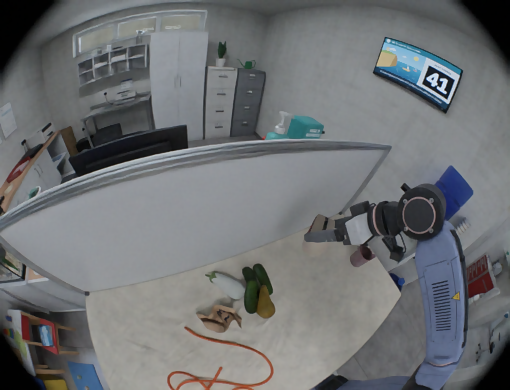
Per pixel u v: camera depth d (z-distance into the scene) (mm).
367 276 720
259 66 2327
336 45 1061
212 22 1406
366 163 640
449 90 387
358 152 527
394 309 1159
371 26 626
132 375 234
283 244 795
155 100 1762
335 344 470
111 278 411
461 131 452
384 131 1083
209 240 513
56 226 172
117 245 322
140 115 2107
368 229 261
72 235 215
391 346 848
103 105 1551
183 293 550
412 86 649
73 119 1311
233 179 359
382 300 620
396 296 633
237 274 654
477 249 1211
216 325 467
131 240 337
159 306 485
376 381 201
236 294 536
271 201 503
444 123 566
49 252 182
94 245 275
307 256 768
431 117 650
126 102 1603
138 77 1604
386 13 403
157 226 351
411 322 1009
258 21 1609
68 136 1291
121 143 456
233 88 2201
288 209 601
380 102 1005
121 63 1251
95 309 361
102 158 437
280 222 659
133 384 203
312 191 583
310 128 512
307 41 1319
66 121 1225
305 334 505
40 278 251
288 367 399
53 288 329
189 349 399
